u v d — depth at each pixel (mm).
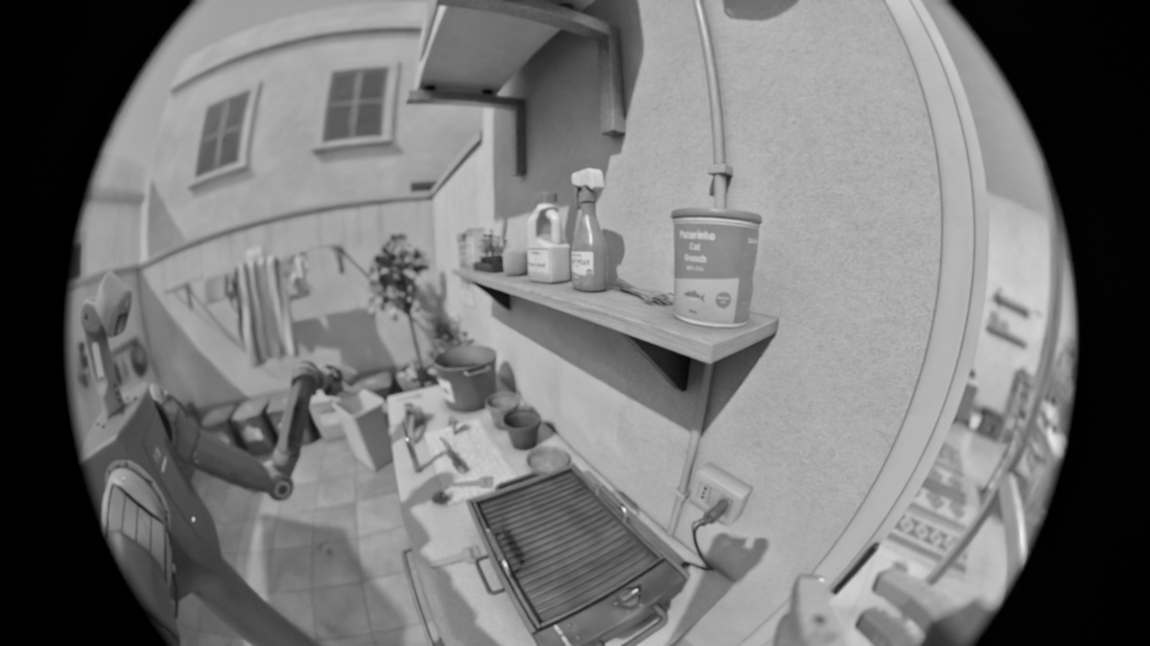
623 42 455
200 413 1500
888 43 96
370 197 2209
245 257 1653
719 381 478
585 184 502
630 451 719
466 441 975
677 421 574
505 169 1047
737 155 363
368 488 1692
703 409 494
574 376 884
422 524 629
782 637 86
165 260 1003
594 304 445
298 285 1859
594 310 424
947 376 169
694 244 309
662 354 473
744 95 315
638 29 412
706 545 535
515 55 578
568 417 963
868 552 240
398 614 904
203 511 217
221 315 1592
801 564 340
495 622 408
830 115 226
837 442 307
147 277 844
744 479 450
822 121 239
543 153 805
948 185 125
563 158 729
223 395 1691
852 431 287
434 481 785
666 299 442
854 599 696
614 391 734
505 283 697
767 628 383
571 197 735
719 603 501
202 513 208
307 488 1543
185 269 1216
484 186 1269
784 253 345
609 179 607
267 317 1629
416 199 2466
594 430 844
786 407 377
